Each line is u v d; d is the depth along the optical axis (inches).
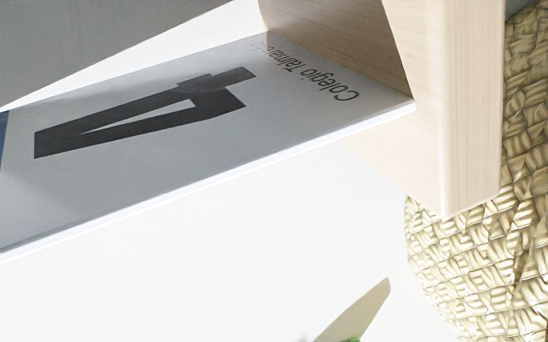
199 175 3.96
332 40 5.44
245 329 9.52
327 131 4.20
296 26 6.20
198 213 8.17
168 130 4.82
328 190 9.12
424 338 12.01
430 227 9.06
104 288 7.95
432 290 9.69
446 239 8.54
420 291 11.29
